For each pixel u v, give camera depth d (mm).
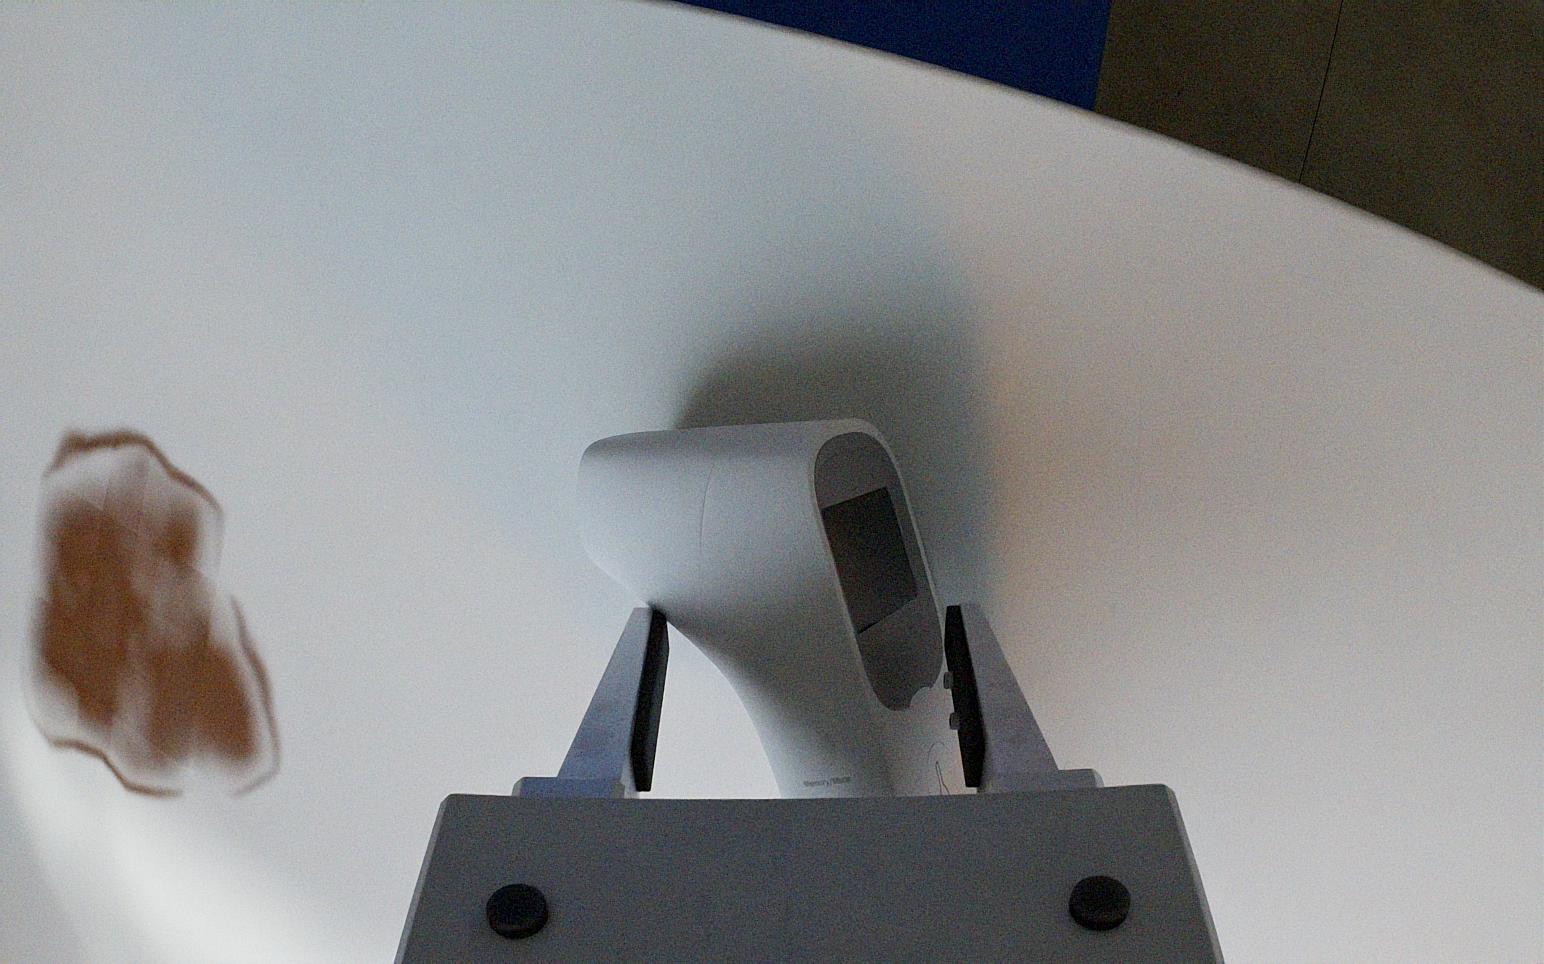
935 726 179
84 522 260
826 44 196
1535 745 163
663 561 175
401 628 230
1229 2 829
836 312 198
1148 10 850
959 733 165
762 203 201
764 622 166
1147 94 857
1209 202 178
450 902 108
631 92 208
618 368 211
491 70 217
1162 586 184
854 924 106
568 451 216
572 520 216
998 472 191
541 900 107
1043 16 429
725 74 202
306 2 231
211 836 253
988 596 193
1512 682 164
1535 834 163
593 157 211
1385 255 169
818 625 162
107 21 253
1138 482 184
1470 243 780
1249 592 179
